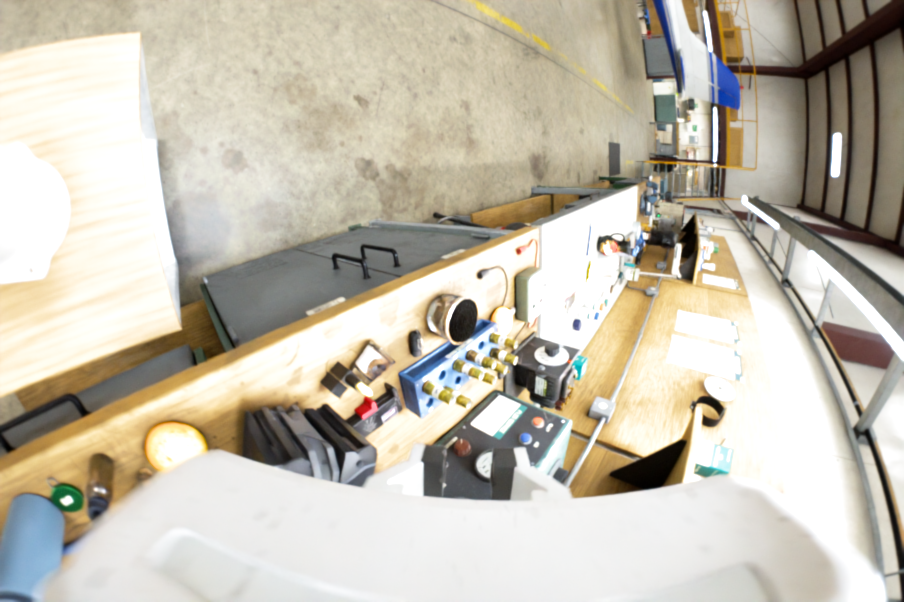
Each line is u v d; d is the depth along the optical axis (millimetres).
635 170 6604
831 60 3525
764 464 623
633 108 5991
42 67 140
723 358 1177
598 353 1429
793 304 1422
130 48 232
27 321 191
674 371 1189
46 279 213
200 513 54
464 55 1727
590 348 1480
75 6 331
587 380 1258
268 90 981
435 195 1784
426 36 1477
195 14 670
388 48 1327
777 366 1025
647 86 7871
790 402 810
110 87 231
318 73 1112
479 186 2076
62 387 484
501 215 2051
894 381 370
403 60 1411
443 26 1546
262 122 1002
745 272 2116
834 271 826
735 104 4084
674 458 631
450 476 557
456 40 1648
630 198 1872
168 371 335
